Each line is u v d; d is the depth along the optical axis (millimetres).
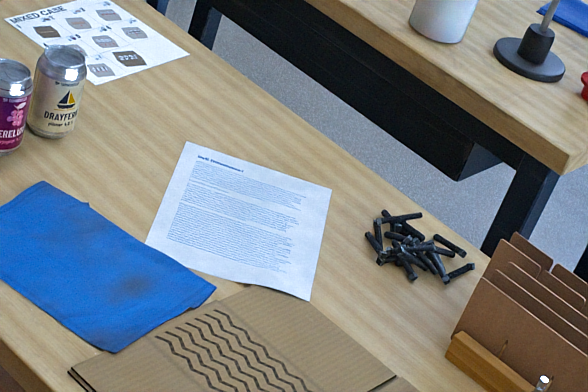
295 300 1596
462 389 1561
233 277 1607
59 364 1397
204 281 1576
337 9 2090
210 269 1608
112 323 1473
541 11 2271
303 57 2272
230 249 1654
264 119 1945
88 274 1531
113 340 1446
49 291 1486
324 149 1925
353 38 2141
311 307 1594
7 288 1472
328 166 1889
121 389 1383
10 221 1570
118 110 1847
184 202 1709
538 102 1982
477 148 2105
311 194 1814
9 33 1934
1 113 1627
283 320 1557
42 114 1711
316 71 2261
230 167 1809
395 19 2078
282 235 1713
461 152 2102
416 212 1776
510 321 1551
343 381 1498
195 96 1941
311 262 1682
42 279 1500
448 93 1989
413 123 2151
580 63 2149
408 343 1604
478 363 1570
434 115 2118
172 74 1975
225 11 2368
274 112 1971
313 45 2250
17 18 1975
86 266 1542
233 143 1865
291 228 1732
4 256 1514
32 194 1611
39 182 1634
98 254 1563
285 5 2220
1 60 1646
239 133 1892
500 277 1585
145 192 1703
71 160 1713
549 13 2038
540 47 2050
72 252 1555
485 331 1578
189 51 2050
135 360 1426
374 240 1742
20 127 1657
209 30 3048
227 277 1604
